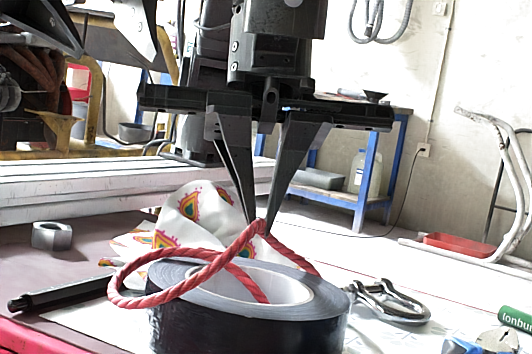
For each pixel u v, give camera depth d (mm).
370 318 612
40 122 3140
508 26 5032
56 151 2928
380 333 580
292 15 451
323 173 5469
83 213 787
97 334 488
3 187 693
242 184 514
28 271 592
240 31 533
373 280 728
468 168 5196
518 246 5067
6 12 618
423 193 5351
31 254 636
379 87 5465
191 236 686
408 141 5384
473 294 3971
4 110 2814
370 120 541
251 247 698
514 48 5020
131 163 909
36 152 2840
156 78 6373
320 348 467
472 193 5192
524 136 5017
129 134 5871
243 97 514
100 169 835
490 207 5052
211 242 682
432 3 5259
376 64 5468
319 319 461
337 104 529
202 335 452
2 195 694
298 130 511
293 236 4602
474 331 624
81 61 3260
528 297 4101
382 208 5497
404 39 5363
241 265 549
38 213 735
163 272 503
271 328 448
